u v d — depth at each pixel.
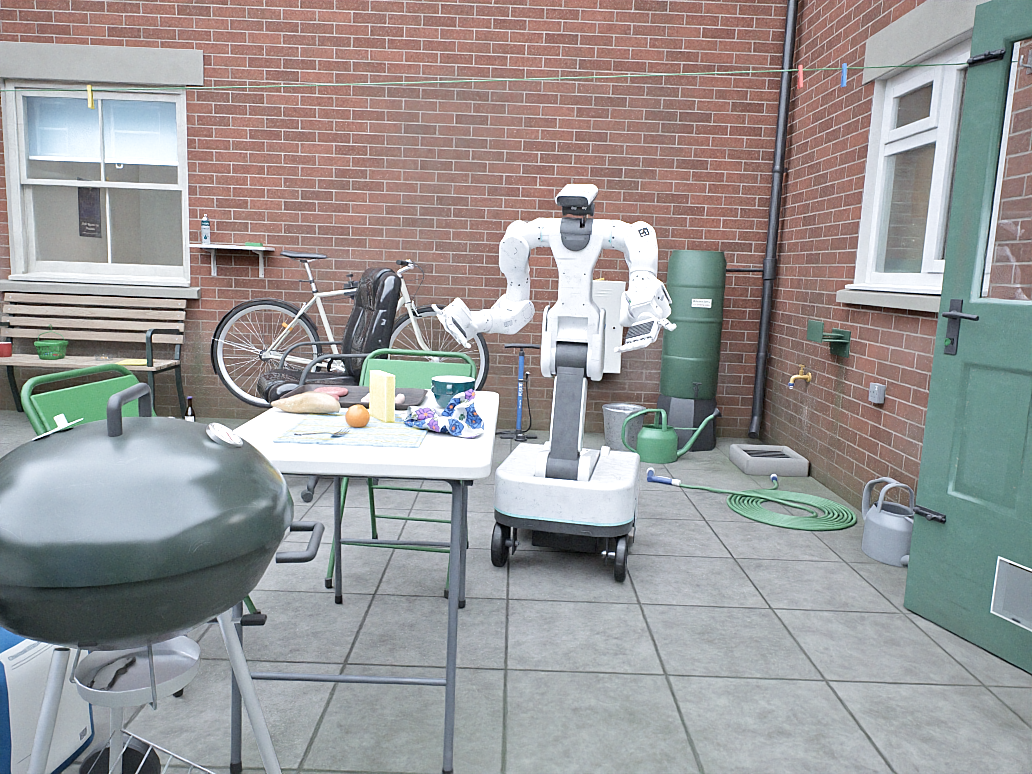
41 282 5.040
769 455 4.446
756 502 3.729
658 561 2.937
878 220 3.743
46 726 1.069
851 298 3.743
